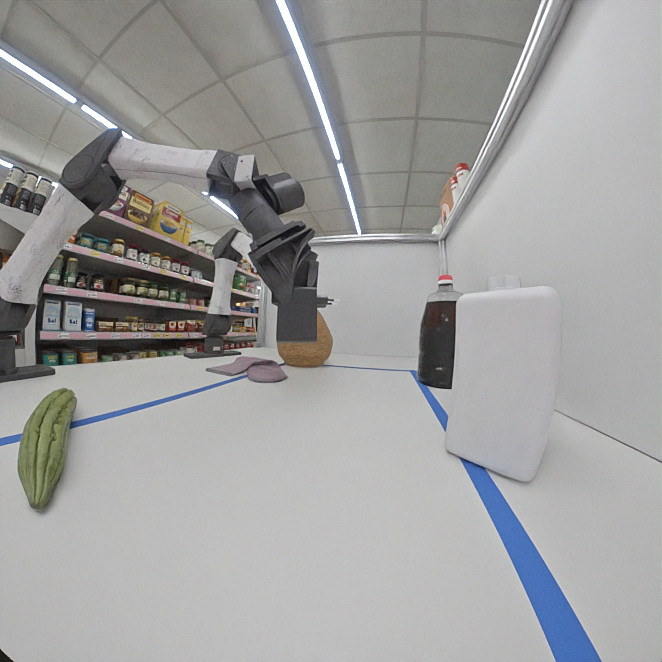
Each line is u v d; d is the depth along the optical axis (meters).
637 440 0.068
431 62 0.579
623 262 0.104
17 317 0.113
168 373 0.350
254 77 0.709
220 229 2.828
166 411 0.193
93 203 0.181
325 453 0.162
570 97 0.090
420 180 1.692
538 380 0.100
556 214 0.197
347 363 0.654
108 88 0.418
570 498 0.063
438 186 1.735
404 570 0.053
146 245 1.171
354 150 1.397
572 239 0.176
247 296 2.275
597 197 0.119
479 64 0.504
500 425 0.117
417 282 0.855
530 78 0.125
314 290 0.291
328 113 1.007
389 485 0.119
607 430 0.107
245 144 1.278
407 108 0.937
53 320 0.516
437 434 0.192
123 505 0.059
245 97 0.844
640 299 0.087
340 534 0.078
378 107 0.961
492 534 0.062
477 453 0.127
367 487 0.118
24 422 0.064
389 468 0.140
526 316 0.111
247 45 0.494
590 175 0.118
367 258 0.912
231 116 0.979
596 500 0.050
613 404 0.108
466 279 0.599
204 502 0.086
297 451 0.162
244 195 0.269
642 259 0.080
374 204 2.211
